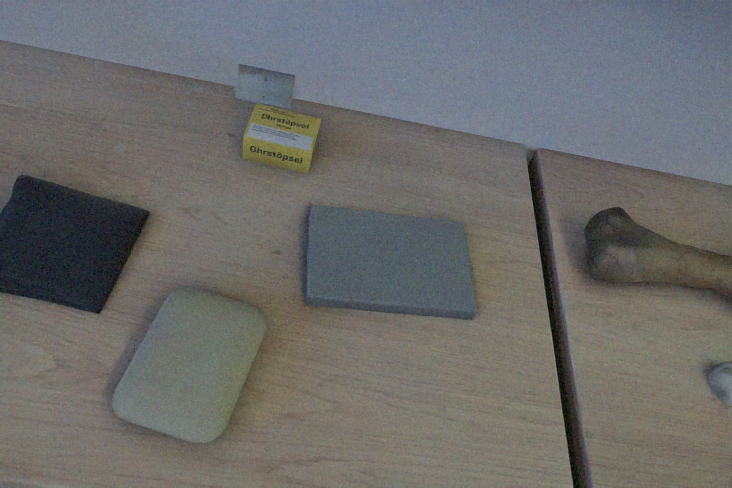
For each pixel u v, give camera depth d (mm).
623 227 839
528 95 944
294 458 635
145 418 603
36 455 590
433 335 756
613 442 716
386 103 970
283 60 924
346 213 821
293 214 829
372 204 867
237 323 671
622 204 969
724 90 919
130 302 705
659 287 877
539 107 959
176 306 670
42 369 640
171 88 930
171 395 609
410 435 674
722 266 851
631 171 1023
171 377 619
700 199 1013
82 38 915
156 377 615
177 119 894
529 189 948
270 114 878
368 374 708
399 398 697
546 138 1003
